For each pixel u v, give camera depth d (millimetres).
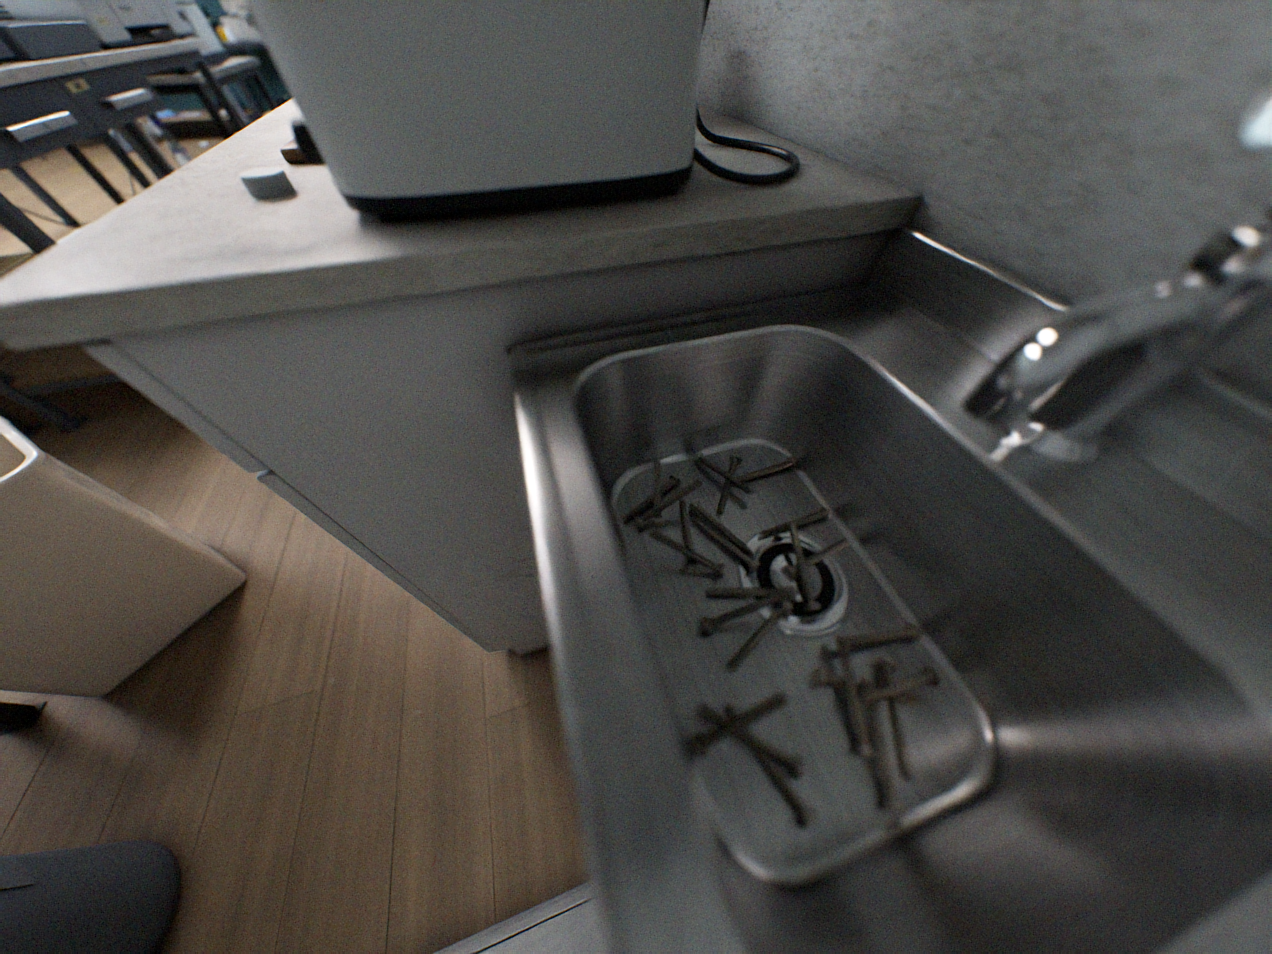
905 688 235
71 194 3053
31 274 209
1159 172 195
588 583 169
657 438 351
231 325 236
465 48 204
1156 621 165
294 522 1142
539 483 202
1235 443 184
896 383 261
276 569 1047
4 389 1238
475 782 763
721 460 375
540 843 708
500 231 251
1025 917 131
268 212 272
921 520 260
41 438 1356
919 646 267
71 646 772
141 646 875
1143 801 158
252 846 704
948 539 245
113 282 204
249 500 1191
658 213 274
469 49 205
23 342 203
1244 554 179
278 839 710
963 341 290
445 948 627
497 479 417
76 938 533
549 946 476
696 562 294
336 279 225
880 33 307
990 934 130
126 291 201
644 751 131
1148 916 117
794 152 388
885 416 272
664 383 309
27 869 530
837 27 340
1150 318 136
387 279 233
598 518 190
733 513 336
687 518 325
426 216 268
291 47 193
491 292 269
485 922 647
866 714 241
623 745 132
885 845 200
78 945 534
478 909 656
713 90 536
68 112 1127
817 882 192
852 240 328
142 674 883
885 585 293
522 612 718
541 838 712
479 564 540
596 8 208
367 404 303
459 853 699
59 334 205
